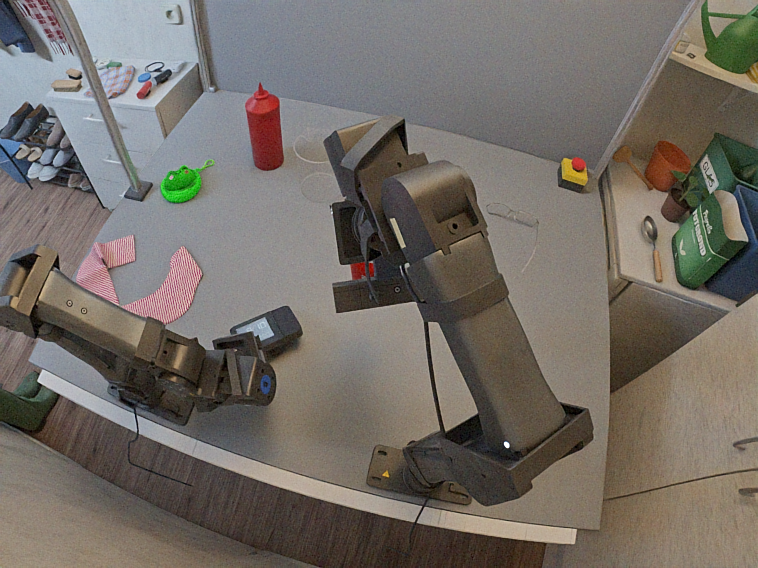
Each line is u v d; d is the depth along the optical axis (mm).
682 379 985
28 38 1456
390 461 729
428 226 318
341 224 511
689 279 1026
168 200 983
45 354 759
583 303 945
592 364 867
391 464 726
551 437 314
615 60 870
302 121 1177
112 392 733
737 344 800
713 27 919
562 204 1100
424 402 801
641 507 965
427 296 346
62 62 1590
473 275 325
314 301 890
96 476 1354
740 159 1138
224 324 845
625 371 1486
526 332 894
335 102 1206
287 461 722
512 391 320
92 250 891
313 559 1360
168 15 1320
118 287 862
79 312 440
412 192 320
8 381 1527
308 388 795
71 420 1494
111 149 1589
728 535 668
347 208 509
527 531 686
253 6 974
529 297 940
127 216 962
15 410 1283
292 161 1091
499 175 1131
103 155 1636
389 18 947
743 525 646
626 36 810
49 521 533
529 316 915
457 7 882
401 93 1132
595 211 1102
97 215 2044
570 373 853
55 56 1566
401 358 843
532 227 1046
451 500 700
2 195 2071
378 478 720
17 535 437
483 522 693
